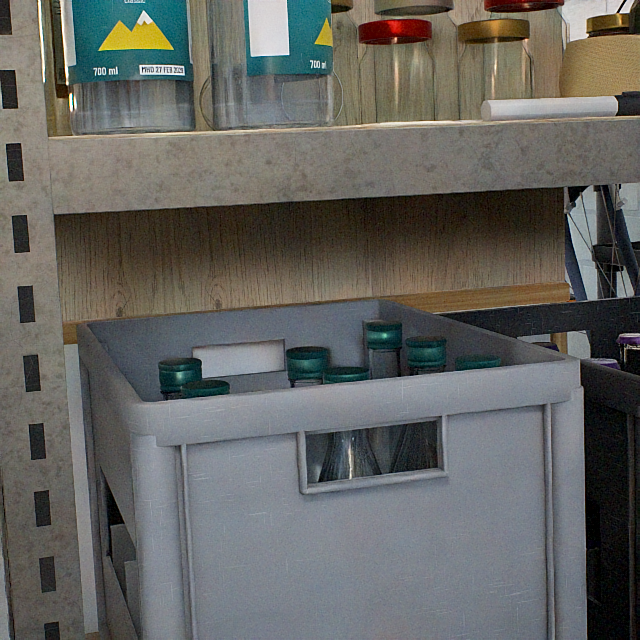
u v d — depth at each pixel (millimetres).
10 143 606
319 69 690
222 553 701
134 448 676
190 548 687
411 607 742
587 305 1190
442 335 965
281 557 712
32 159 611
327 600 724
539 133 700
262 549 708
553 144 704
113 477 878
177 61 687
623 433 815
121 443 799
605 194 1871
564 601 768
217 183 645
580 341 2758
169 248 1113
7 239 612
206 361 1142
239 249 1134
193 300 1126
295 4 676
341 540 722
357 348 1118
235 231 1131
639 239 2481
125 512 811
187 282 1122
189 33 701
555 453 755
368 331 964
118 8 666
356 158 667
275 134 651
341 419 705
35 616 640
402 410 716
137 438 674
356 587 729
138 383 1060
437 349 867
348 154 666
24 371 623
